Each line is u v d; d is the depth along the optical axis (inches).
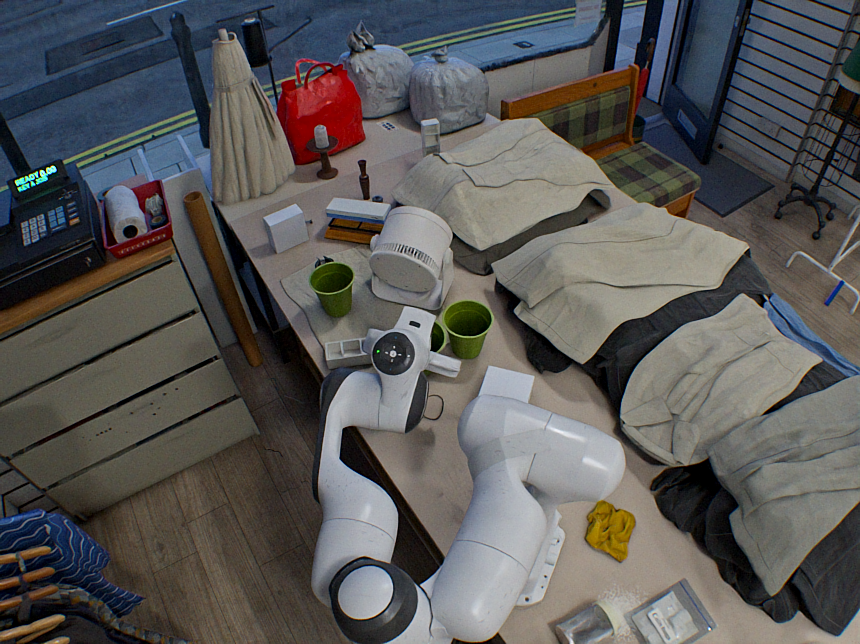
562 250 50.82
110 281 55.04
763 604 34.52
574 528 41.26
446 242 54.54
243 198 74.97
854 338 92.25
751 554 33.05
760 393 38.89
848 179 114.50
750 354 41.78
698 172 130.60
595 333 47.22
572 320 48.74
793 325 48.29
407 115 89.60
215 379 72.64
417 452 46.77
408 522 75.59
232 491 79.65
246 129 69.18
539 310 50.84
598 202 68.55
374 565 24.68
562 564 39.37
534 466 29.96
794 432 36.43
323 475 32.31
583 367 49.68
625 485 43.37
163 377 67.34
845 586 33.82
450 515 42.74
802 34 106.75
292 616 66.92
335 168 79.06
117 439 69.13
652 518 41.19
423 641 24.46
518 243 62.43
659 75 152.07
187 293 61.85
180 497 79.02
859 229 114.31
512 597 24.97
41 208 53.63
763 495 32.70
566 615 36.72
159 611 67.14
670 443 41.75
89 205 57.02
